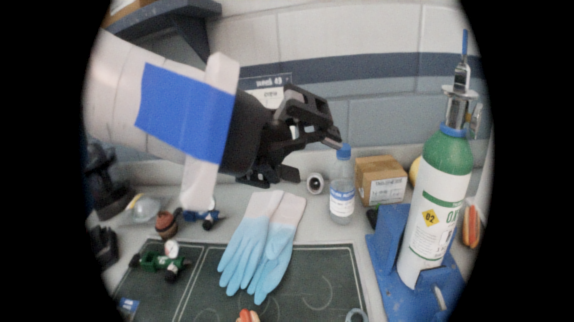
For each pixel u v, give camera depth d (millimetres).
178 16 420
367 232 480
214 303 375
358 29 528
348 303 351
